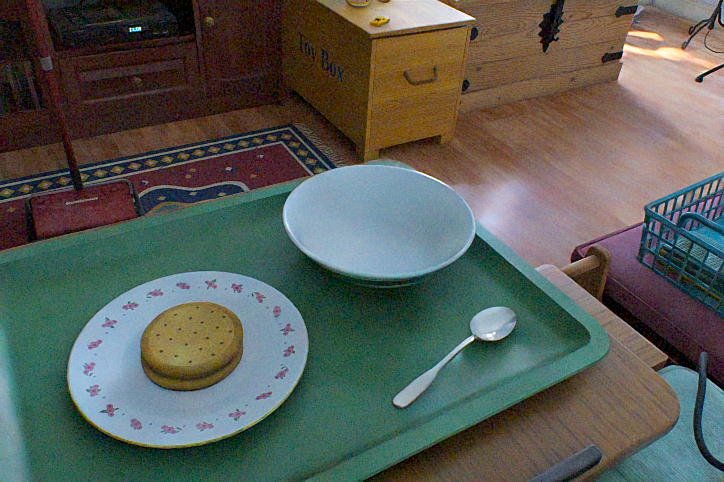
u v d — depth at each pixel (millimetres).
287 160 2045
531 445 399
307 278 512
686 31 3467
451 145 2209
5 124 1921
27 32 1813
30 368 421
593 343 448
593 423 415
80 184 1643
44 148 2030
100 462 367
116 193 1701
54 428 384
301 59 2286
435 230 541
